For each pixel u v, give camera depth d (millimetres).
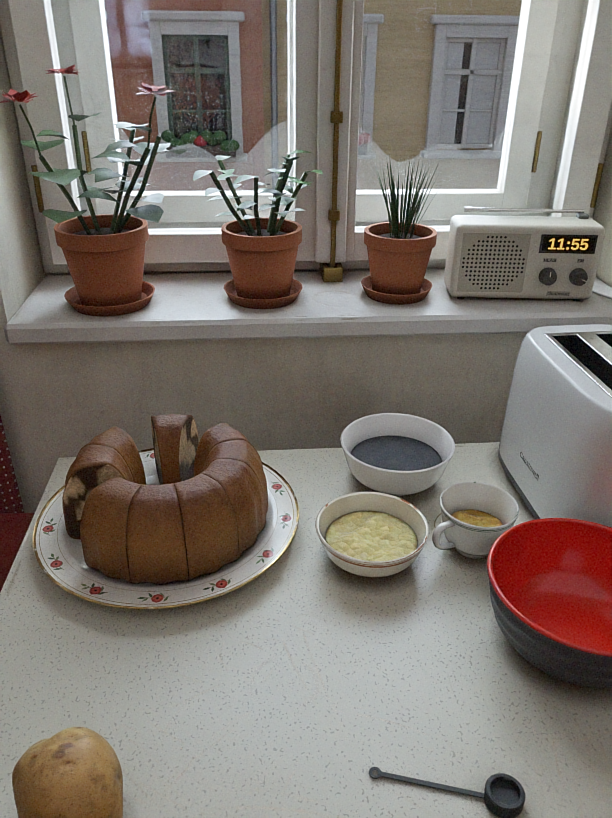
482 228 1023
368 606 709
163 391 1074
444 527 737
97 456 755
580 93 1076
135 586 703
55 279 1149
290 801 528
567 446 744
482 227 1023
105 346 1031
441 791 536
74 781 470
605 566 706
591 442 706
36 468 1120
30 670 634
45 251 1154
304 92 1035
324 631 678
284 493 844
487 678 631
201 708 600
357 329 1016
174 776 545
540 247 1032
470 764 556
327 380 1088
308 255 1154
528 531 705
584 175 1128
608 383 788
